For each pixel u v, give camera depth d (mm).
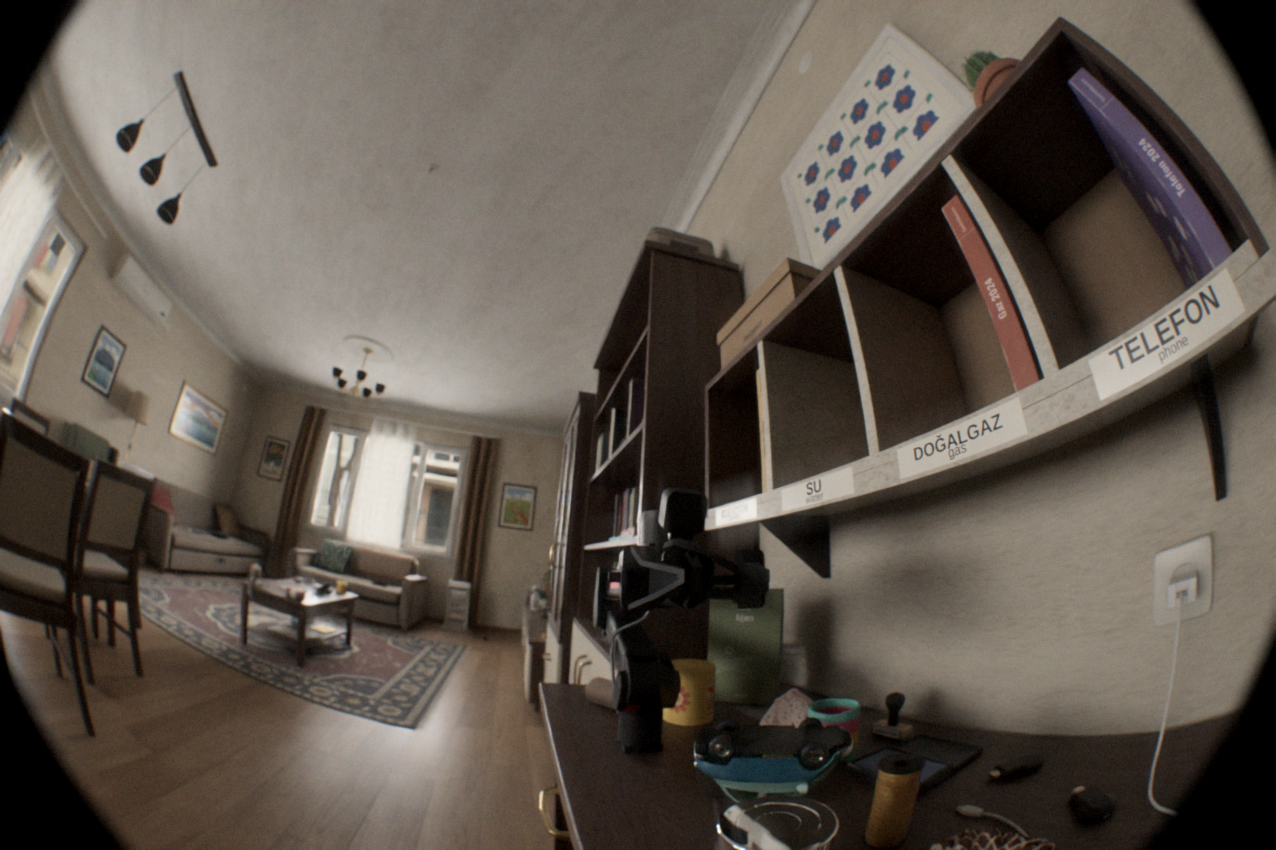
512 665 3040
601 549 1504
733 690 624
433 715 1662
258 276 2464
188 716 573
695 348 1169
